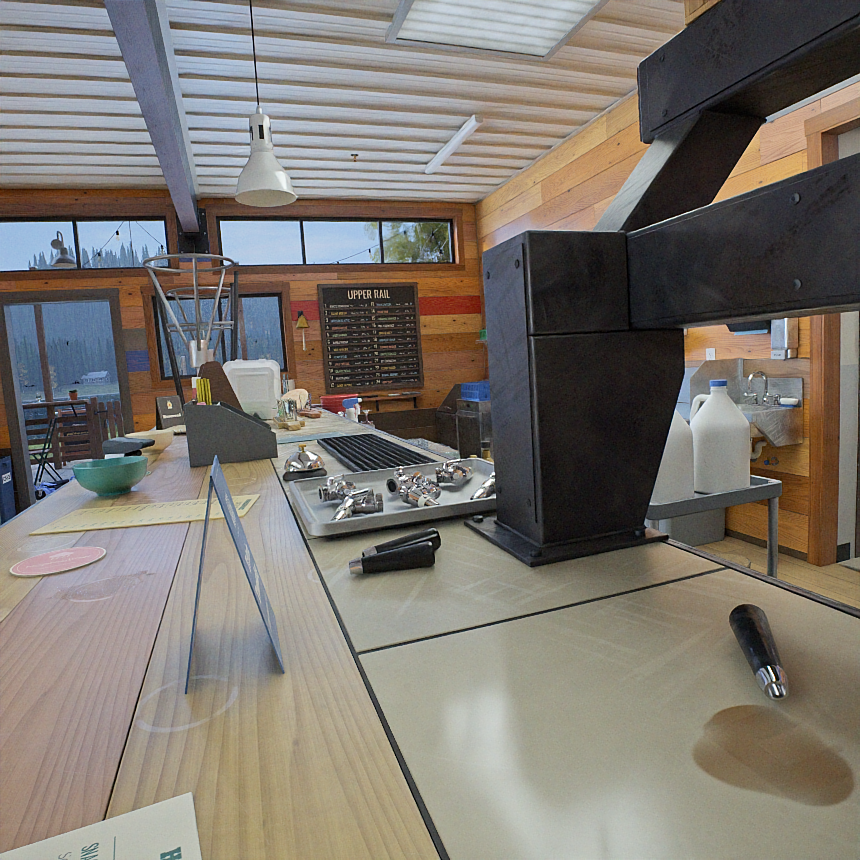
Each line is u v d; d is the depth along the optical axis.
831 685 0.324
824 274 0.394
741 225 0.455
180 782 0.282
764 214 0.434
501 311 0.615
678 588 0.477
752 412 3.015
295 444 1.606
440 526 0.709
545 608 0.458
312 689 0.362
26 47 3.121
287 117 4.168
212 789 0.276
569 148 4.932
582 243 0.571
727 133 0.640
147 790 0.277
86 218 5.667
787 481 3.243
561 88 3.980
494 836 0.239
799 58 0.517
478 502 0.724
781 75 0.549
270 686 0.369
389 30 3.100
